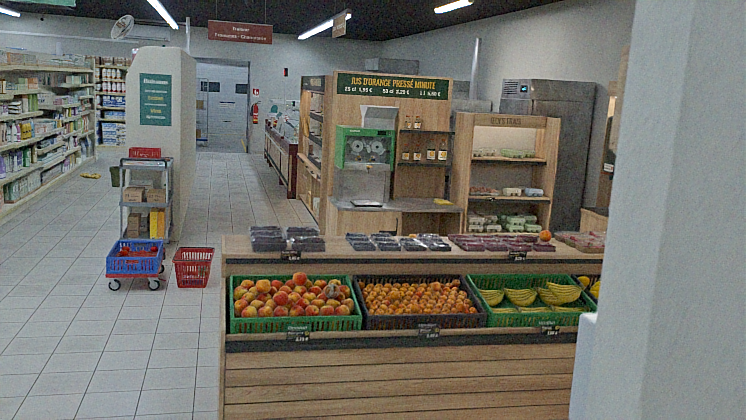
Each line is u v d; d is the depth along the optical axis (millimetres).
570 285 3595
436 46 12669
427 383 3268
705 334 736
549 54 8347
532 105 7138
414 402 3272
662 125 704
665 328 724
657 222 709
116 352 4427
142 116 7131
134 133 7148
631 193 753
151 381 4039
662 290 714
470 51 10955
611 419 785
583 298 3643
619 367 770
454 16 10331
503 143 6875
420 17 10756
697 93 680
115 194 10070
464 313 3249
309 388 3139
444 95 6645
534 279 3729
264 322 3035
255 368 3072
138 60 7026
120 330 4804
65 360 4268
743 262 729
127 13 13500
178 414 3667
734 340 746
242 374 3055
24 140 8701
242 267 3393
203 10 11834
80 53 15419
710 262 720
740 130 698
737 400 761
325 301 3235
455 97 10882
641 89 740
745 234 723
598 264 3838
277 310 3086
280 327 3065
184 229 8052
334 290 3209
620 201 773
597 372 814
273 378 3091
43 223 7940
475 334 3265
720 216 713
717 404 756
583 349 1282
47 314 5039
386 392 3229
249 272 3405
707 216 709
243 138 20869
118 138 15401
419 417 3292
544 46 8479
